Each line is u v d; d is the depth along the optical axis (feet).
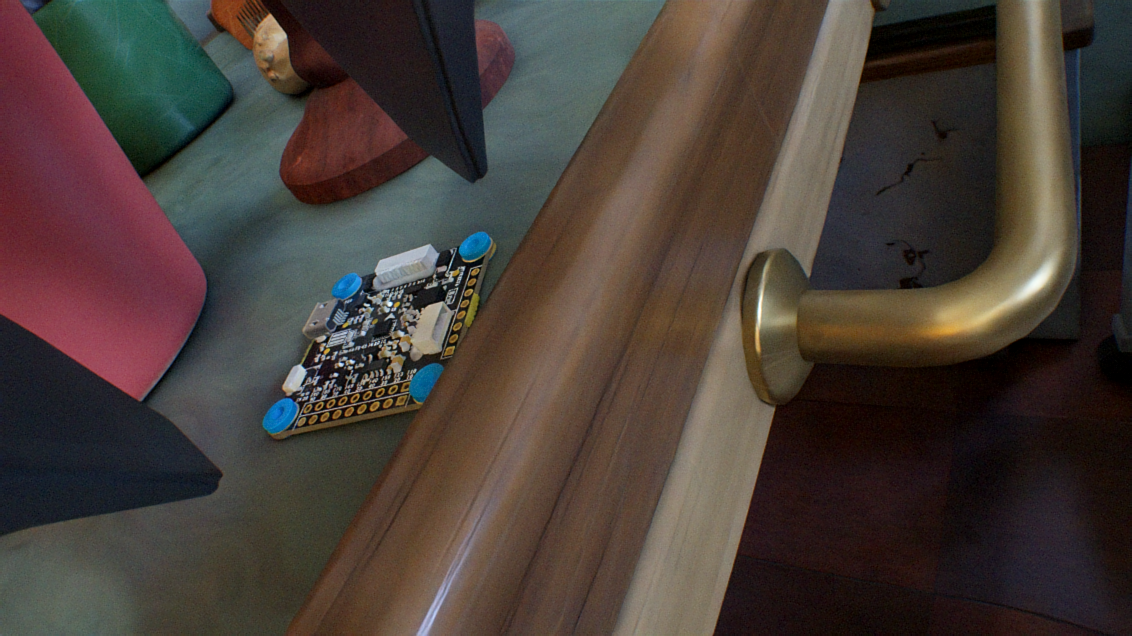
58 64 0.454
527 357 0.190
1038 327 2.561
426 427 0.188
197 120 1.051
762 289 0.290
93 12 0.925
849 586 2.402
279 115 0.895
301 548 0.300
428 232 0.456
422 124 0.278
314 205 0.595
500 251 0.395
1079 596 2.043
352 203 0.557
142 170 1.040
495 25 0.628
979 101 2.030
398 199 0.518
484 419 0.180
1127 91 2.958
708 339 0.263
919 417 2.716
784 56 0.340
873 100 2.189
